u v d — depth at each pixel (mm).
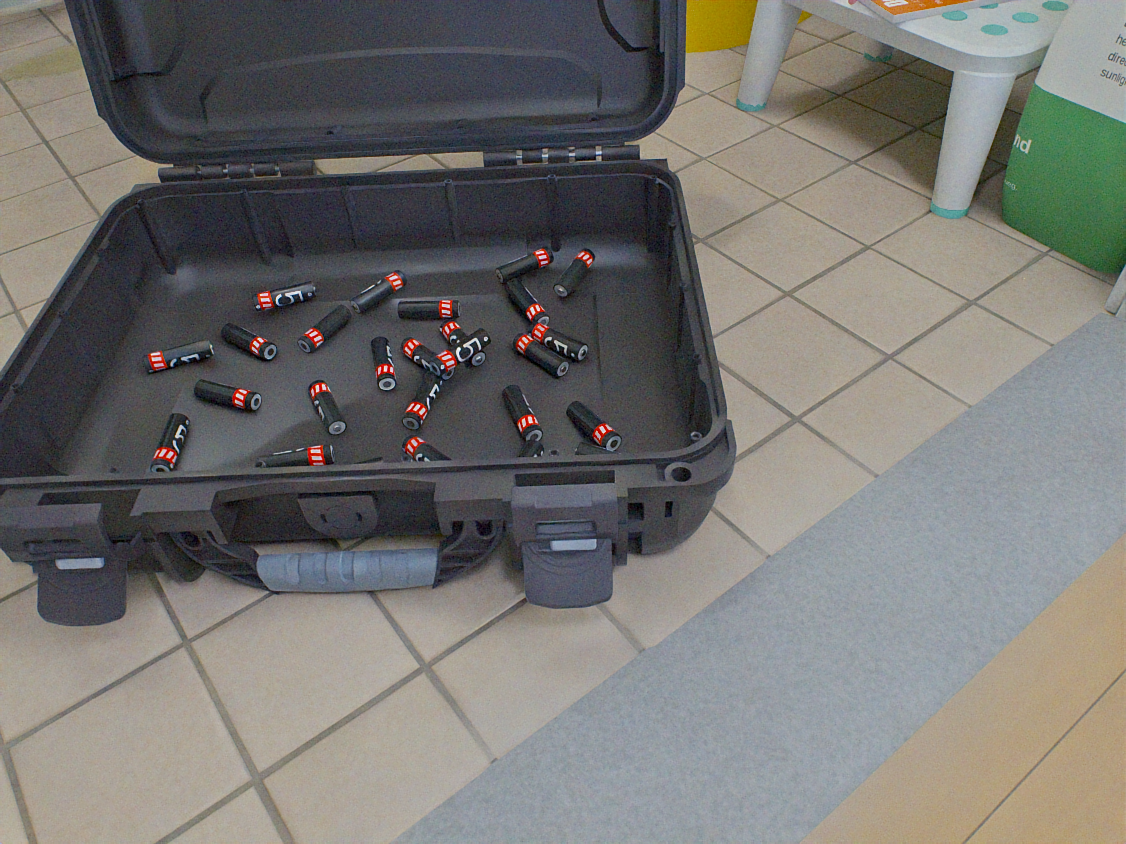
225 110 731
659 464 475
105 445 609
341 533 513
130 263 699
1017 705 459
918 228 768
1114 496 548
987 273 719
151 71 715
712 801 428
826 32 1070
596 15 699
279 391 650
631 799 430
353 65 714
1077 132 662
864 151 866
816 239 764
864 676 470
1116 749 440
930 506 549
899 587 508
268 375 663
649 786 434
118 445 610
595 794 433
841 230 773
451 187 698
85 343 626
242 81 720
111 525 509
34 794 450
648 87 722
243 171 707
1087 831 414
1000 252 738
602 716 462
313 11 697
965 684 468
